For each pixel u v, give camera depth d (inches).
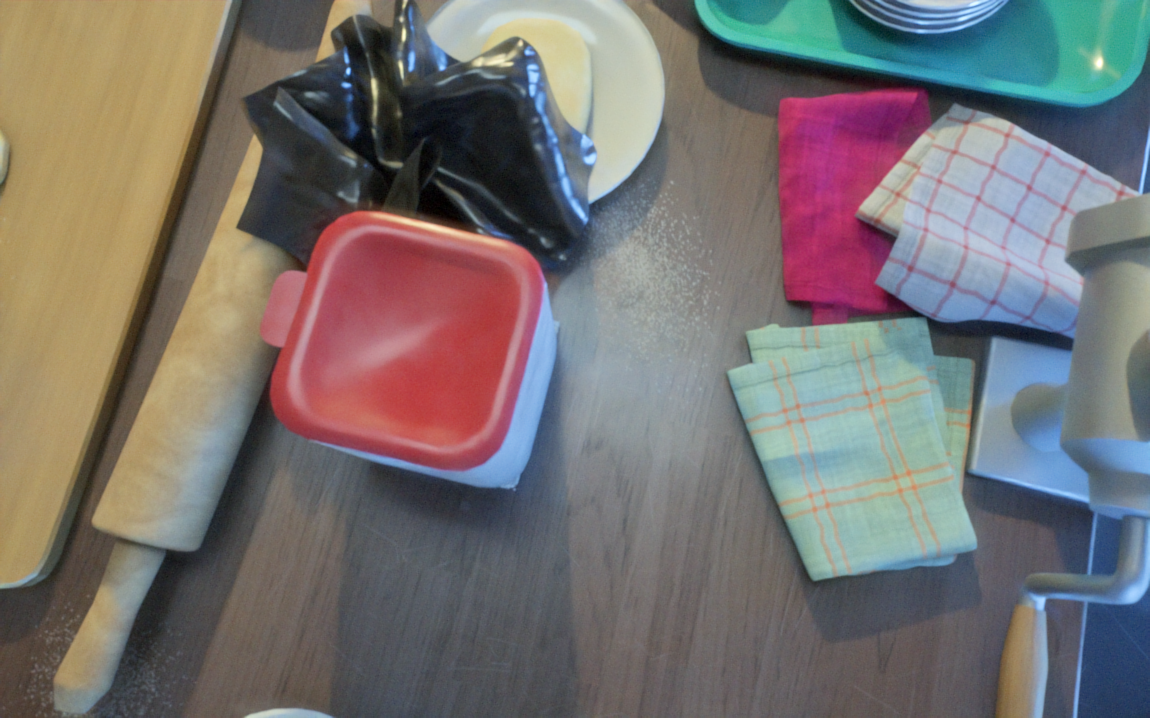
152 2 23.87
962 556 20.90
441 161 22.43
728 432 21.65
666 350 22.12
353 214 17.73
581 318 22.36
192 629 21.08
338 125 21.49
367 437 16.74
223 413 20.36
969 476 21.27
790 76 23.57
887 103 22.55
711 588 20.90
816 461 20.94
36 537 21.05
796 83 23.52
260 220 20.69
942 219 21.48
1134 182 22.66
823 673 20.45
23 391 21.78
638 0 24.16
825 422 21.15
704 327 22.22
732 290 22.40
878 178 22.57
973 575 20.81
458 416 16.87
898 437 21.23
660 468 21.51
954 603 20.69
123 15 23.81
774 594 20.83
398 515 21.47
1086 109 23.10
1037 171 22.23
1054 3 23.61
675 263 22.59
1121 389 16.22
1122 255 16.96
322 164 19.90
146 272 22.40
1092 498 16.72
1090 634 30.17
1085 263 17.87
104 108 23.28
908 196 21.72
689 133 23.32
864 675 20.42
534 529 21.30
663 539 21.16
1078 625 20.53
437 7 24.30
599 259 22.68
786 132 22.69
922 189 21.86
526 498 21.46
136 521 19.55
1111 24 23.23
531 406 19.28
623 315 22.35
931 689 20.33
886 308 22.05
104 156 23.00
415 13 22.03
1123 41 22.86
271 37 24.24
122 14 23.82
